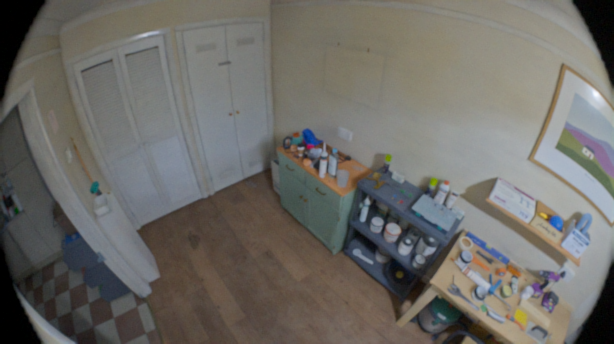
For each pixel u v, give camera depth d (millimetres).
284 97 2664
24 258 1224
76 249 1194
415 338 1554
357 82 1791
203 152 2572
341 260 2233
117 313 1508
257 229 2521
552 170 854
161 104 1987
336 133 2230
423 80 1357
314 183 2001
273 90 2787
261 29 2272
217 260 2163
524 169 1019
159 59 1767
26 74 471
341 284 2017
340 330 1661
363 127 1938
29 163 1186
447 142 1395
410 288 1680
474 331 1238
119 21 1309
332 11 1647
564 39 538
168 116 2096
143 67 1695
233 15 1988
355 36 1605
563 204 837
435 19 1102
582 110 597
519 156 1025
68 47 1068
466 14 932
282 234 2481
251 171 3230
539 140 880
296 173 2175
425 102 1413
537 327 737
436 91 1318
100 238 1234
